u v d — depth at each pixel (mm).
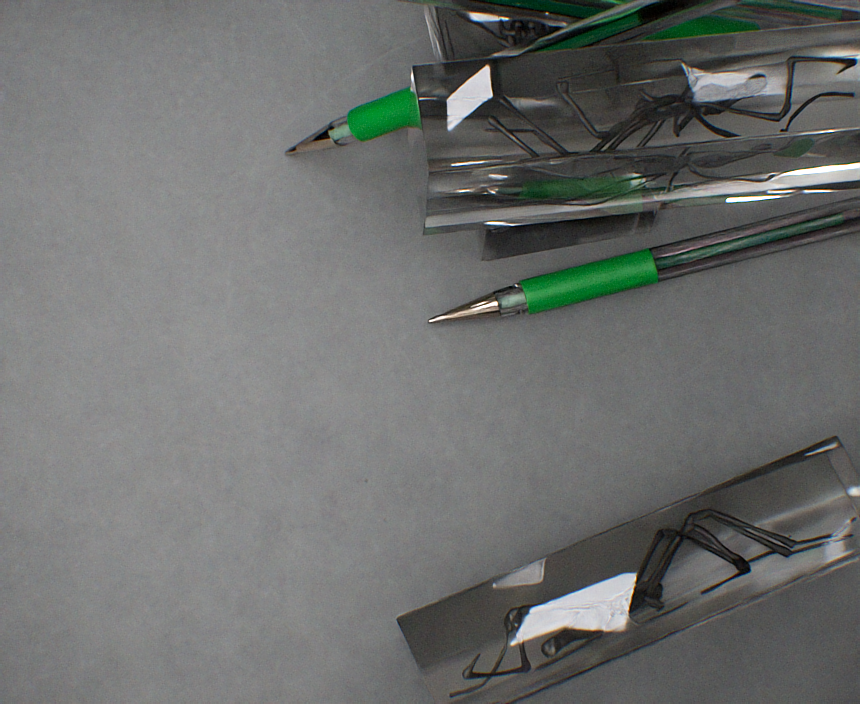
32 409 500
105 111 523
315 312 508
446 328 506
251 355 504
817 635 484
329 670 482
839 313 507
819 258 512
